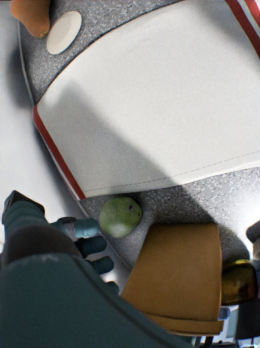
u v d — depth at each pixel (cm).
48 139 16.3
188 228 14.9
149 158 13.3
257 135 8.1
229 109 8.4
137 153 13.6
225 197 12.4
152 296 8.5
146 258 12.9
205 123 9.8
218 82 7.6
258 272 15.3
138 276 11.0
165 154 12.5
